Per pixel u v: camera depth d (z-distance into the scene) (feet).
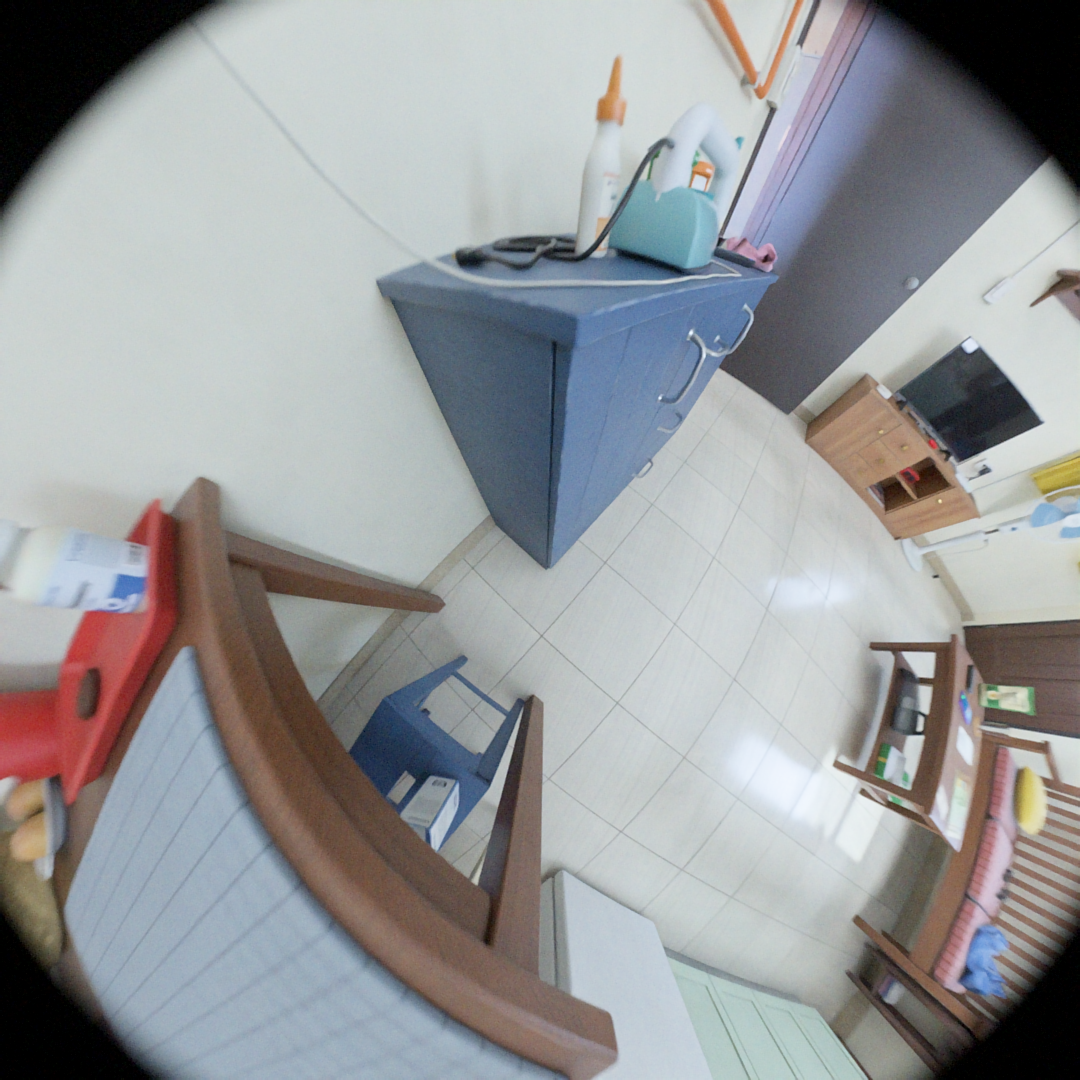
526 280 0.398
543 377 0.540
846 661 2.421
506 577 2.838
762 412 4.121
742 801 1.924
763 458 3.617
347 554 1.378
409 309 0.604
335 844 0.215
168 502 0.389
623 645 2.605
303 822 0.208
